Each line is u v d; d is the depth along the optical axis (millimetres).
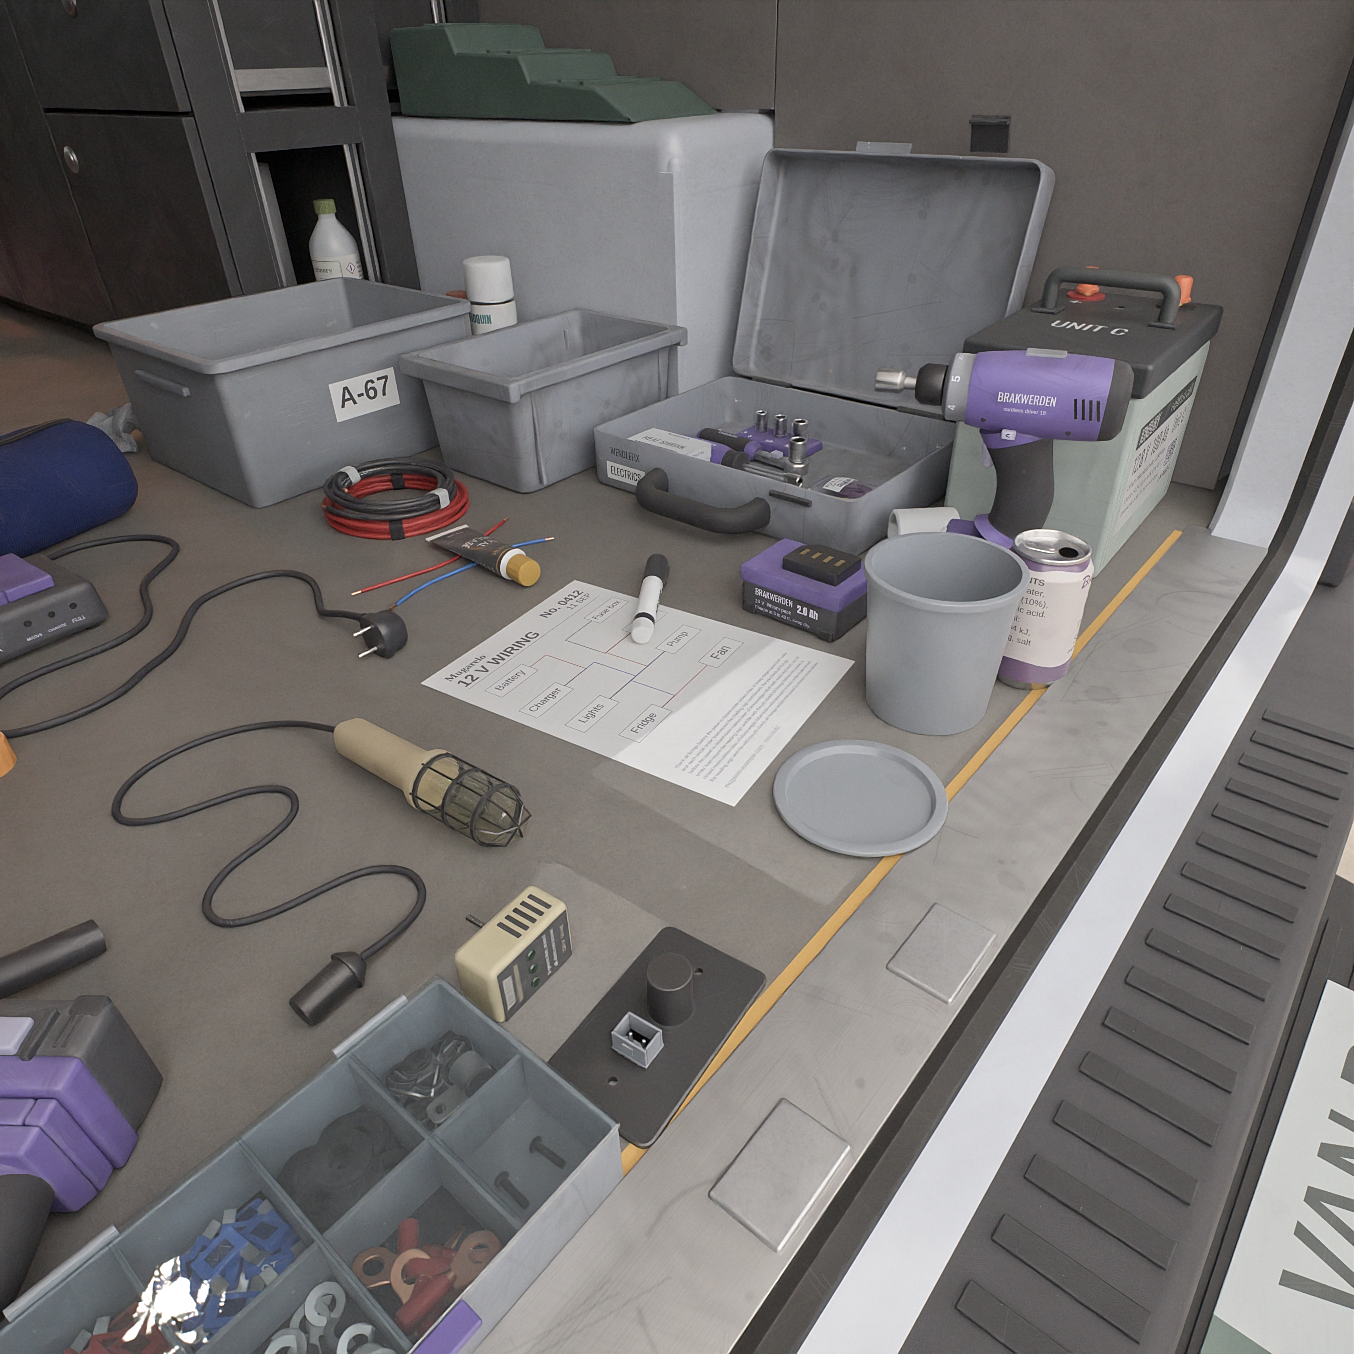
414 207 1415
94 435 1006
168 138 1191
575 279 1270
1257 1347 569
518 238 1304
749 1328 372
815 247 1176
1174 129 929
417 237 1441
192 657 806
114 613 874
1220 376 999
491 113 1244
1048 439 742
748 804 633
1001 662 731
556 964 517
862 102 1112
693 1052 473
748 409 1248
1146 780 644
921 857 585
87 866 598
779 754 678
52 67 1303
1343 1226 625
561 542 981
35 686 773
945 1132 500
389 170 1377
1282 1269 604
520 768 671
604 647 804
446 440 1131
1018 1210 478
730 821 620
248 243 1260
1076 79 963
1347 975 799
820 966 517
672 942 531
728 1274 388
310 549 980
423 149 1344
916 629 639
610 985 513
